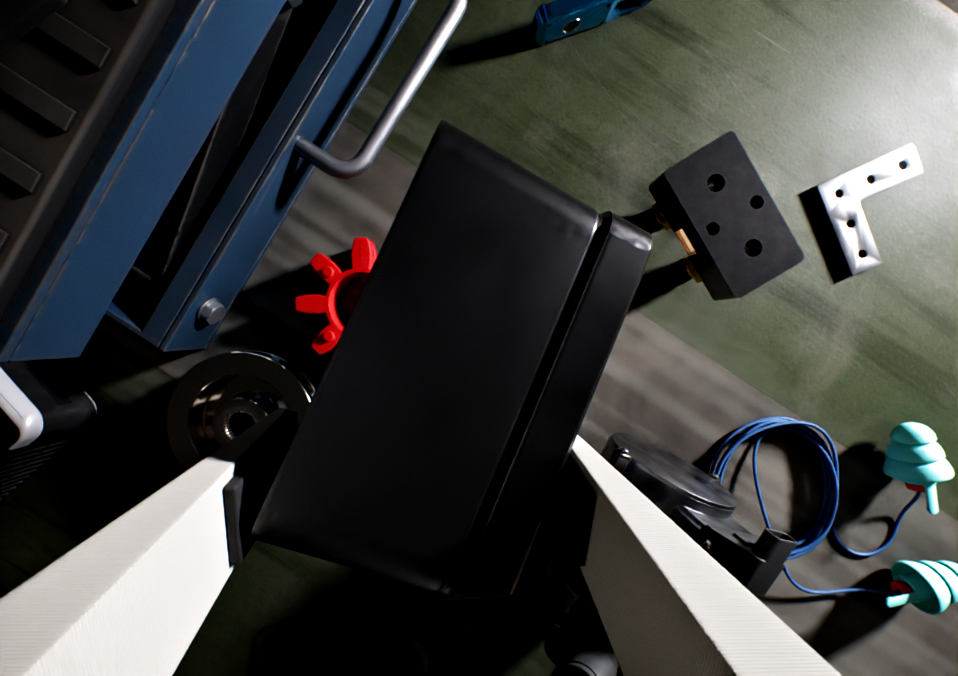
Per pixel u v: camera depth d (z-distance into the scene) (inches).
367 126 10.89
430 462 3.01
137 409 11.57
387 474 2.94
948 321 10.94
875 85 10.56
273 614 11.92
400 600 11.81
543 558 9.83
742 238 8.50
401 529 2.97
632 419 11.28
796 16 10.48
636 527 2.44
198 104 6.91
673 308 11.07
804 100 10.62
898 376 11.07
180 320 9.78
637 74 10.66
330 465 2.86
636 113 10.73
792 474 11.29
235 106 8.86
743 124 10.69
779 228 8.47
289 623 11.93
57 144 5.89
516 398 3.14
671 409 11.24
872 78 10.55
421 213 2.97
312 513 2.84
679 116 10.71
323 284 11.19
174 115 6.65
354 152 10.93
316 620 11.91
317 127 10.02
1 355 6.46
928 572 10.51
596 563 2.87
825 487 11.19
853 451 11.24
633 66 10.65
